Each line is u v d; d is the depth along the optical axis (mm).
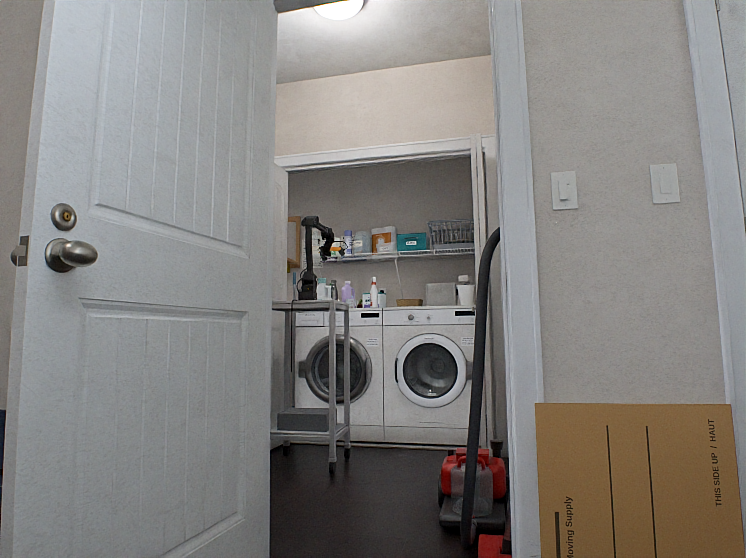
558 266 1410
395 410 3434
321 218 4585
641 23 1435
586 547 1252
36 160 863
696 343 1300
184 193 1249
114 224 1023
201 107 1330
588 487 1278
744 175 1321
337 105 3594
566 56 1477
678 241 1341
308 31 3084
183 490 1187
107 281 999
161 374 1140
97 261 977
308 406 3587
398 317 3503
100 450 964
